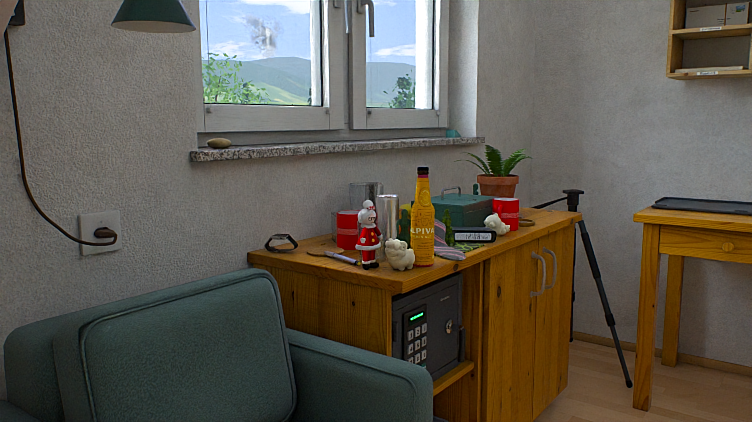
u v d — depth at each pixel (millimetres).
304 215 1708
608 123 2762
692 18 2473
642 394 2230
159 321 1026
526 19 2824
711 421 2157
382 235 1367
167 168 1338
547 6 2868
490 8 2522
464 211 1737
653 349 2215
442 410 1776
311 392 1281
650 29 2613
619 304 2826
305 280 1433
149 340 998
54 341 968
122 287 1273
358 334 1353
